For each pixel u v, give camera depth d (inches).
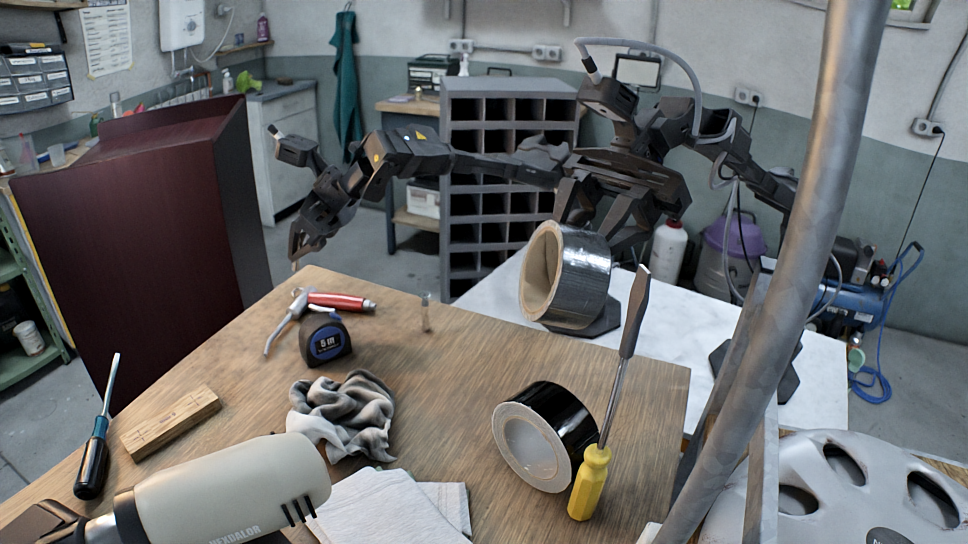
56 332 66.97
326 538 16.98
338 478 20.66
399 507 18.53
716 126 21.51
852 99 5.90
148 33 86.70
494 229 81.06
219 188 39.46
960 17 60.87
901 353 79.71
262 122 108.34
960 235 73.61
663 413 24.67
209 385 24.93
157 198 37.58
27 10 62.82
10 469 50.35
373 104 118.40
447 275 75.91
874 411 66.57
